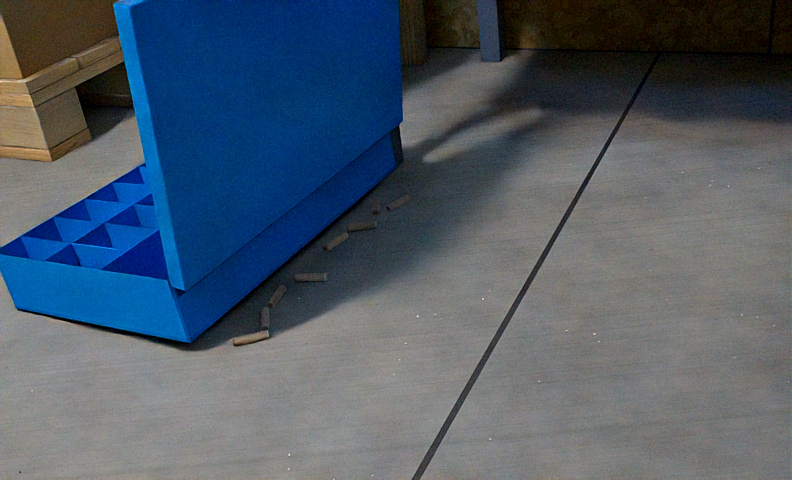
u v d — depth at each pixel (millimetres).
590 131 1377
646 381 851
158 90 810
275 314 1028
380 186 1292
